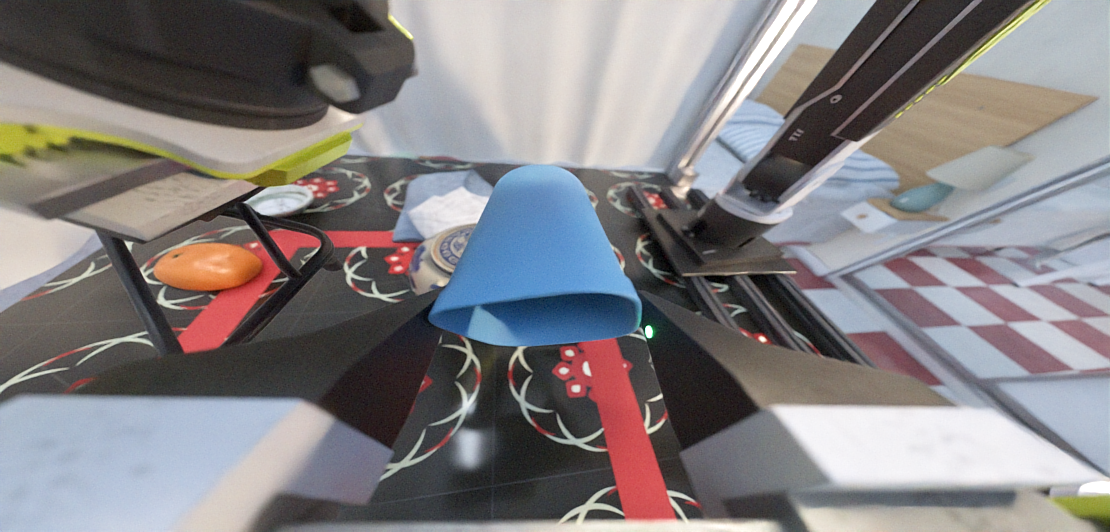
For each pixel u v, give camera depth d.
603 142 0.524
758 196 0.319
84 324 0.224
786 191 0.255
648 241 0.402
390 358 0.056
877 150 1.240
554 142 0.511
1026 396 0.940
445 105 0.421
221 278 0.241
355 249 0.320
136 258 0.275
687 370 0.061
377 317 0.063
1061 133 0.838
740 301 0.334
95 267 0.262
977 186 0.883
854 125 0.188
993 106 0.938
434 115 0.446
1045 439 0.913
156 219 0.062
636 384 0.245
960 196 1.031
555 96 0.428
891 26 0.149
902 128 1.158
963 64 0.149
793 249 1.645
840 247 1.416
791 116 0.213
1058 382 0.883
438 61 0.365
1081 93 0.807
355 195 0.395
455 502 0.175
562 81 0.415
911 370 1.136
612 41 0.365
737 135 1.279
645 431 0.218
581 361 0.254
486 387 0.228
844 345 0.283
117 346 0.216
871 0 1.267
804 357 0.053
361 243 0.328
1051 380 0.895
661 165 0.582
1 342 0.208
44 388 0.191
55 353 0.207
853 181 1.122
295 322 0.248
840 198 1.085
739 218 0.305
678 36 0.378
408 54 0.052
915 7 0.141
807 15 1.539
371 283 0.288
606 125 0.491
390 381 0.056
